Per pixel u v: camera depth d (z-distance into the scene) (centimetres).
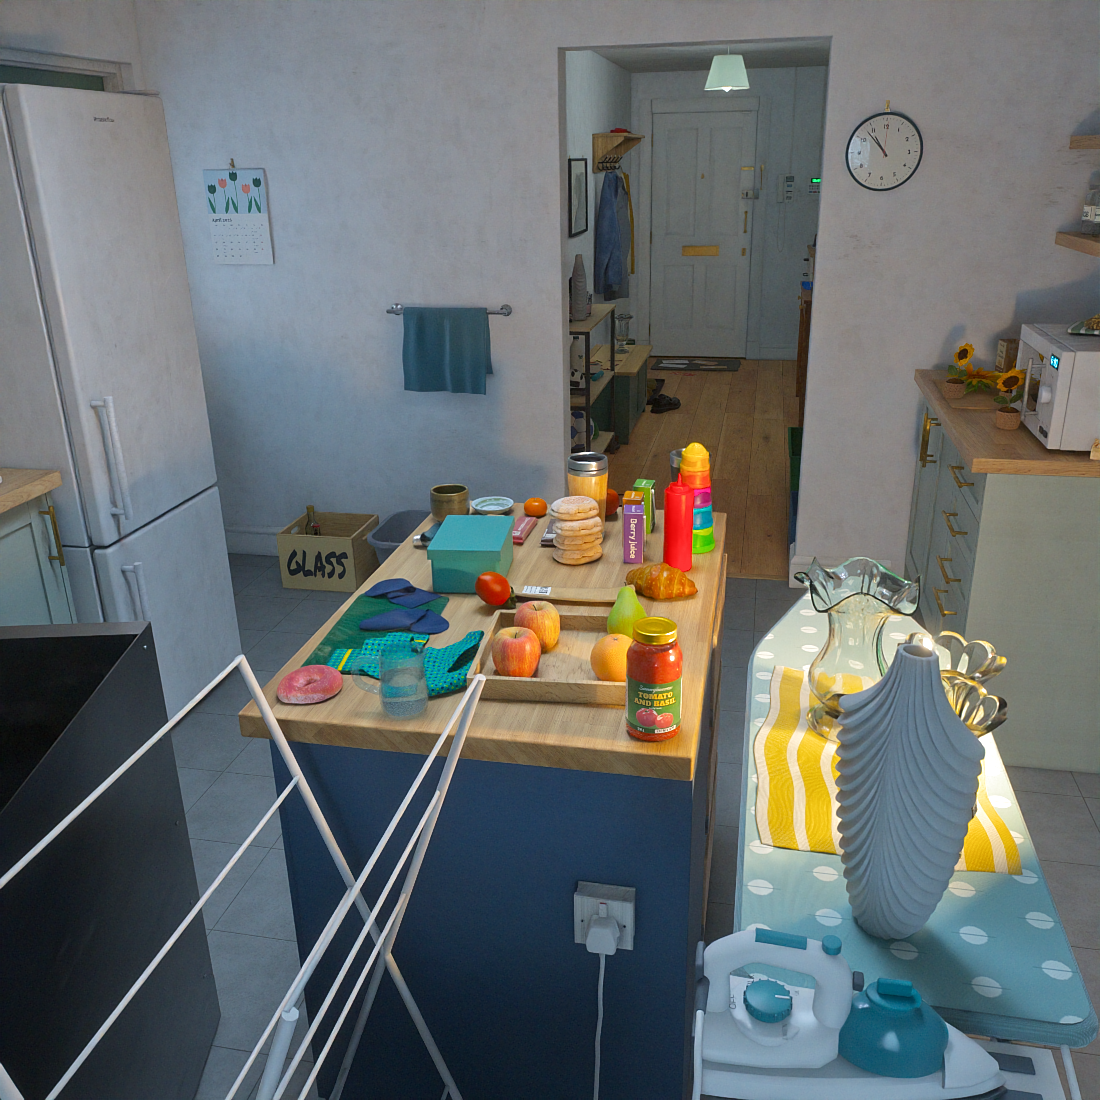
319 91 381.6
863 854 104.5
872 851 103.1
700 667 156.9
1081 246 312.4
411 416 420.5
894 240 359.5
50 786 137.0
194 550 318.4
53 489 272.5
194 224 410.2
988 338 364.6
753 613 389.0
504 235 386.6
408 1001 152.8
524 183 378.3
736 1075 89.3
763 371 824.6
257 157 395.3
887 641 170.8
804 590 408.6
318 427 430.9
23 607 262.7
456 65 368.5
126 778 163.1
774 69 793.4
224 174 399.5
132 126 276.2
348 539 406.6
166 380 298.4
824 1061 88.6
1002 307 360.1
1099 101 332.2
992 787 131.2
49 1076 134.0
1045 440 264.5
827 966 87.8
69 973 140.7
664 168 835.5
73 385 260.0
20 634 171.8
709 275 858.9
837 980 87.8
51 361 259.2
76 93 253.5
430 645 165.9
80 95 255.0
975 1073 87.7
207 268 415.7
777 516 492.9
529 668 152.3
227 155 397.4
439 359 400.5
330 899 159.5
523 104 368.6
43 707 181.1
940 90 340.2
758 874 116.2
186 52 386.5
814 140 805.4
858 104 346.7
